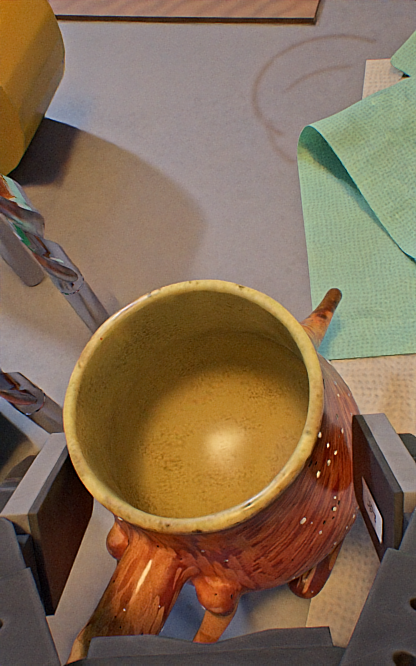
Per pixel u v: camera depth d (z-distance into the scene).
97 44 0.344
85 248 0.280
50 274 0.207
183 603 0.205
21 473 0.133
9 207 0.180
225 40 0.327
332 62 0.306
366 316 0.238
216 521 0.116
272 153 0.286
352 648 0.067
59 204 0.295
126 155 0.302
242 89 0.308
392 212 0.251
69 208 0.293
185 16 0.336
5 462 0.239
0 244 0.247
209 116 0.304
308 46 0.314
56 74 0.282
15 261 0.258
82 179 0.300
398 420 0.219
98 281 0.271
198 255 0.267
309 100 0.297
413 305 0.237
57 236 0.286
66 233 0.286
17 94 0.252
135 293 0.264
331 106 0.293
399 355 0.229
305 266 0.255
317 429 0.120
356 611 0.194
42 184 0.303
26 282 0.272
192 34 0.334
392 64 0.288
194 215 0.278
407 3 0.314
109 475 0.143
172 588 0.140
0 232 0.243
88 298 0.224
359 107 0.258
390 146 0.253
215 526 0.116
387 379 0.226
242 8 0.331
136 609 0.136
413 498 0.107
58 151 0.311
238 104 0.304
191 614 0.203
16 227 0.184
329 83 0.300
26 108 0.261
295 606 0.198
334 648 0.076
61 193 0.298
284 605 0.199
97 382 0.145
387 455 0.120
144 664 0.075
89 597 0.211
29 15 0.253
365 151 0.252
